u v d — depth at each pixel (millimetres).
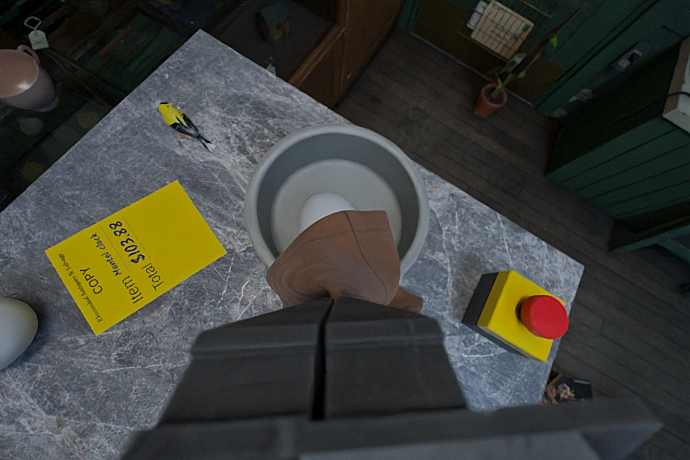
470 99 1473
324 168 305
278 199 288
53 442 230
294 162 278
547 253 342
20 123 672
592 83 1289
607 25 1091
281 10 780
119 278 265
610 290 1329
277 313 79
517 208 1358
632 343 1281
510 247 337
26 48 417
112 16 779
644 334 1301
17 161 648
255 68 342
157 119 308
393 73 1437
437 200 337
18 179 643
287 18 802
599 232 1398
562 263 342
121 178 287
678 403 1246
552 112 1483
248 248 290
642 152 1067
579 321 1267
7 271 253
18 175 645
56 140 676
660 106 947
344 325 56
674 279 1400
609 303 1312
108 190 283
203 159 305
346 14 884
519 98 1527
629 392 1223
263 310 278
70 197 276
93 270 263
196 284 274
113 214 277
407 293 288
